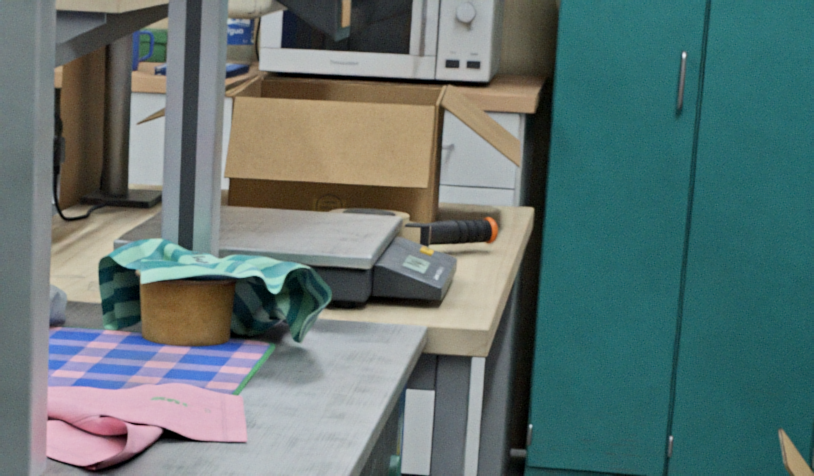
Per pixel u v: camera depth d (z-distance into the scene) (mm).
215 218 2613
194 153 2577
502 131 3528
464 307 2759
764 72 4632
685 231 4740
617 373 4837
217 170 2600
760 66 4631
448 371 2666
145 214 3449
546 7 5128
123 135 3545
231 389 2242
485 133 3313
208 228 2595
